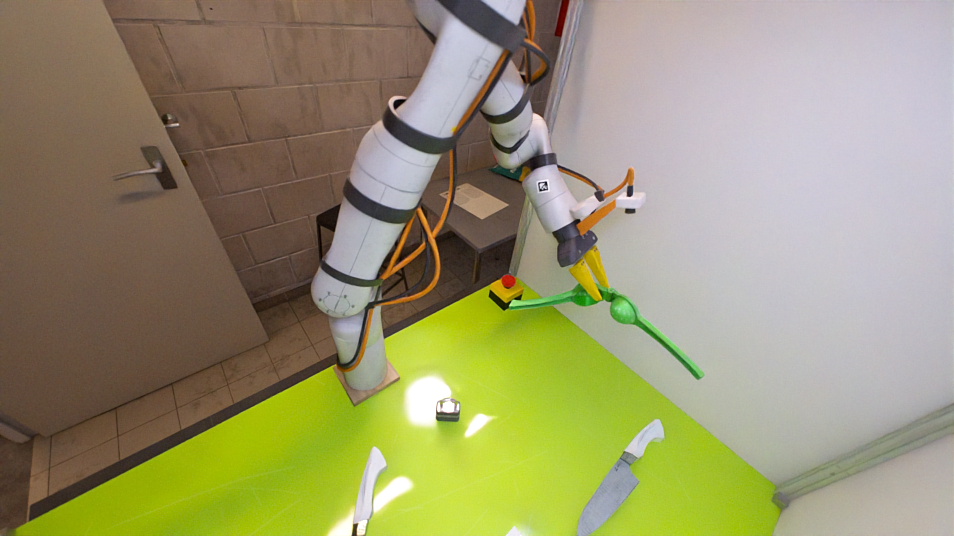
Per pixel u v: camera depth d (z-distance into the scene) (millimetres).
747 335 603
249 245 1708
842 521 484
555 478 634
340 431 660
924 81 371
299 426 660
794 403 584
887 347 470
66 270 1118
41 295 1113
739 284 583
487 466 638
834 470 557
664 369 762
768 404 618
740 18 464
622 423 729
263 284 1878
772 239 525
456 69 311
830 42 411
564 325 925
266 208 1659
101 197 1073
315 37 1400
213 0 1160
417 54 1709
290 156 1601
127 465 587
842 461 544
